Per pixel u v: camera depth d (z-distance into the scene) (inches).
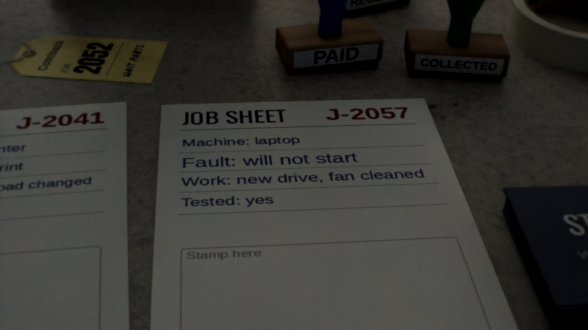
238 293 13.08
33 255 13.57
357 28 18.97
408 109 17.59
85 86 17.99
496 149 16.63
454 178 15.70
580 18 21.69
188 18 20.74
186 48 19.49
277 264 13.64
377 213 14.79
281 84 18.33
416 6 21.78
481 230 14.60
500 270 13.79
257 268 13.55
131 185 15.27
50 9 20.95
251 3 21.54
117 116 16.97
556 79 19.00
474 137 16.94
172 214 14.56
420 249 14.06
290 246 14.01
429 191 15.35
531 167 16.18
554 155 16.54
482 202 15.24
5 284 13.00
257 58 19.22
